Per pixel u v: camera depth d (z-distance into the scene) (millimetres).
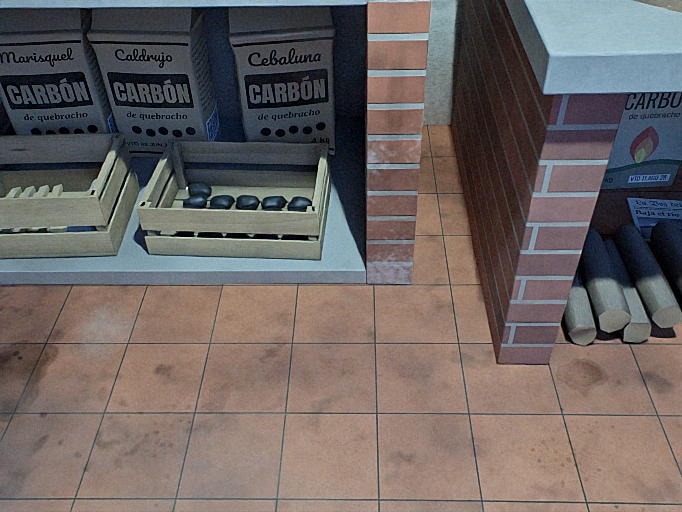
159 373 1555
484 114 1692
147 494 1332
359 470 1359
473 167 1857
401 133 1445
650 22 1067
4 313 1711
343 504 1306
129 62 1907
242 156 1926
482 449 1388
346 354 1583
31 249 1763
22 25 1874
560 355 1567
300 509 1300
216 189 1991
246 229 1698
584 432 1413
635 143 1932
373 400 1484
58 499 1330
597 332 1617
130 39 1854
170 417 1464
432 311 1680
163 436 1429
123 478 1359
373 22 1282
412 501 1307
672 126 1898
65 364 1582
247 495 1325
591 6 1121
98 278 1765
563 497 1307
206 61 1996
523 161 1287
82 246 1758
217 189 1990
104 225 1722
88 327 1668
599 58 1001
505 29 1448
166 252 1773
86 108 2017
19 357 1602
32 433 1444
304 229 1684
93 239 1742
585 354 1567
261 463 1376
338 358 1575
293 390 1510
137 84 1947
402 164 1499
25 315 1704
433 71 2205
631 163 1979
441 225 1931
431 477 1344
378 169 1509
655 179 2022
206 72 1995
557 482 1330
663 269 1773
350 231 1842
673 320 1535
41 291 1767
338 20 2097
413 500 1308
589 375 1522
